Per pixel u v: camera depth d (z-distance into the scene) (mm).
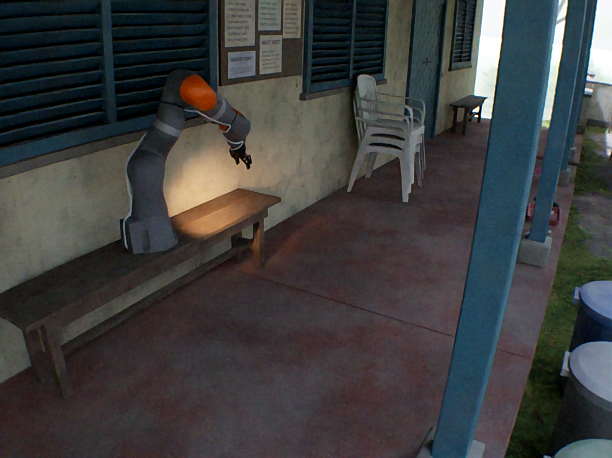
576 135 7705
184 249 2357
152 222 2241
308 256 3296
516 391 2104
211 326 2512
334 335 2481
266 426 1893
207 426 1875
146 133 2216
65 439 1745
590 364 1915
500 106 1121
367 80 4472
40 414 1851
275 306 2714
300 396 2061
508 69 1084
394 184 4802
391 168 5322
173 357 2263
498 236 1226
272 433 1860
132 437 1792
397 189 4663
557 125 2933
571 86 2816
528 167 1136
